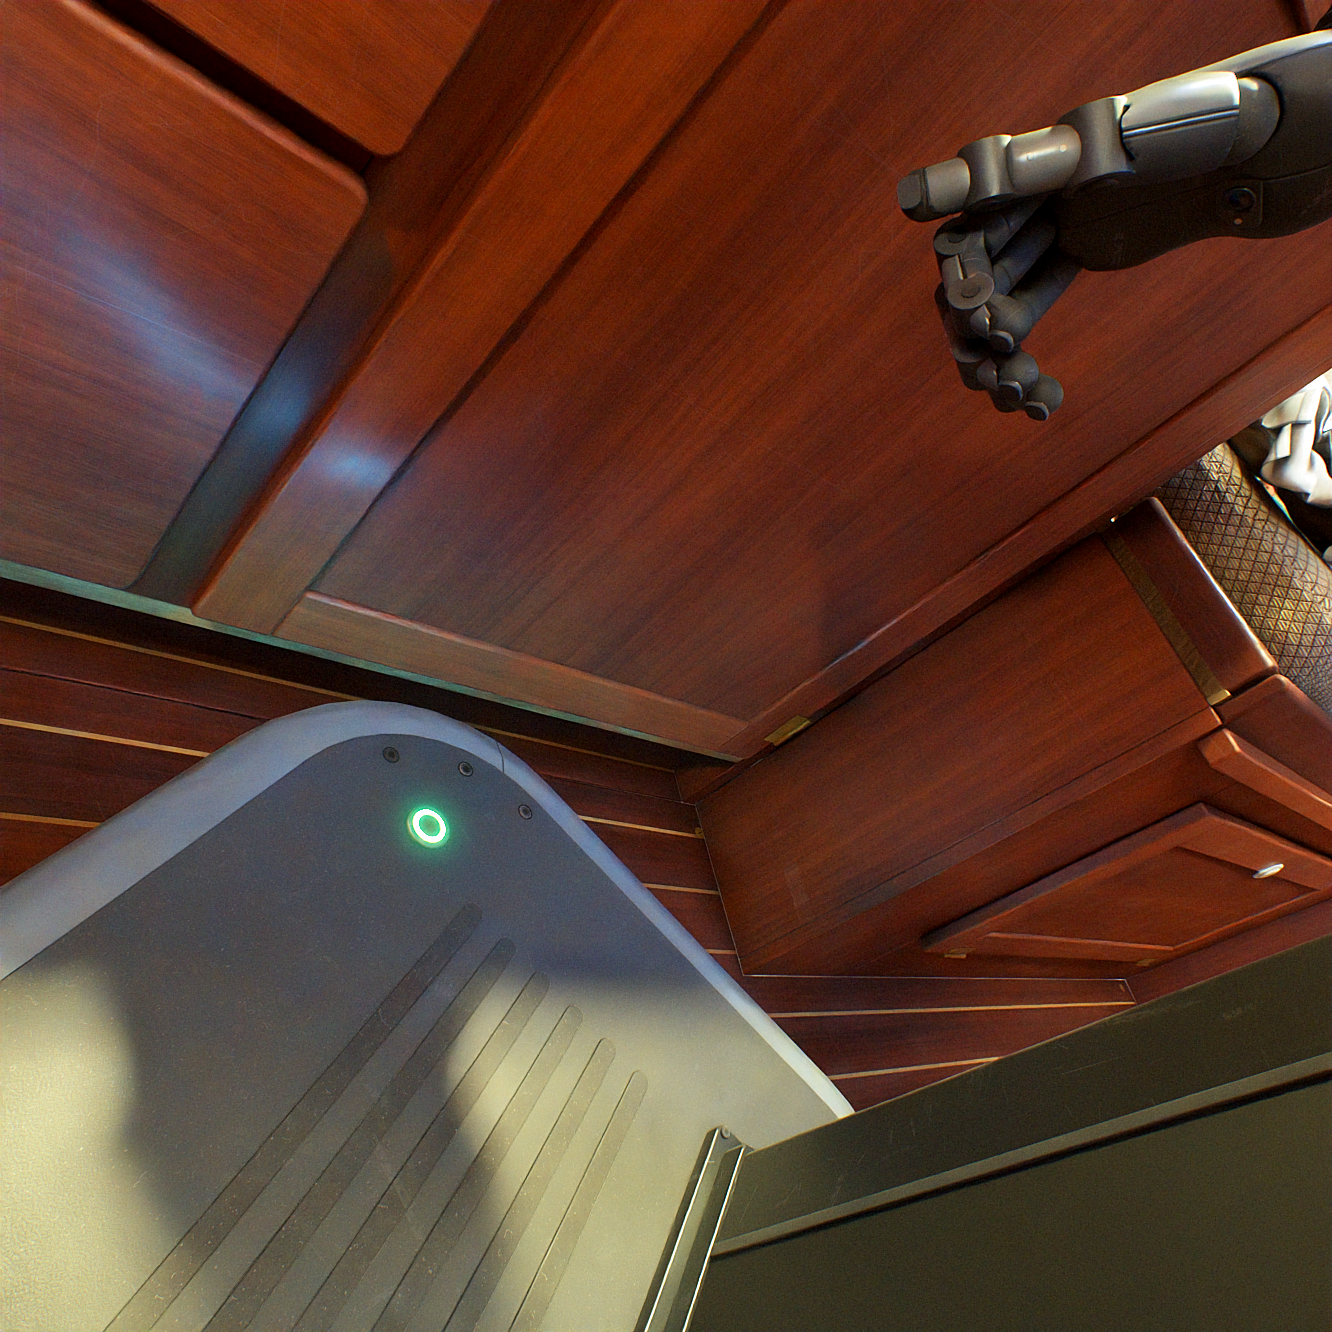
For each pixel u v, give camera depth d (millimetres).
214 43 324
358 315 441
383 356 444
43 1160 261
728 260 453
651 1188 395
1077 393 594
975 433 602
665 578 648
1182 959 1526
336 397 462
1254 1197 236
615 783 927
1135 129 292
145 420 438
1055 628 758
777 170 420
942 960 1076
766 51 377
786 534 640
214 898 334
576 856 474
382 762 421
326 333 445
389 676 748
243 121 346
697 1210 396
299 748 396
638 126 384
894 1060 997
